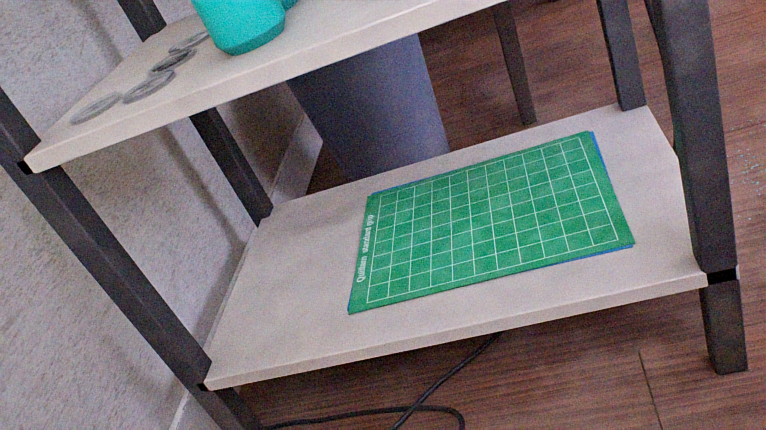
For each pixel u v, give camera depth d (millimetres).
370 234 785
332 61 457
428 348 793
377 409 737
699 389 604
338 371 823
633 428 600
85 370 636
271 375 669
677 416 591
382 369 795
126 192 769
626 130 752
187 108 490
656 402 612
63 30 736
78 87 735
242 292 799
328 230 838
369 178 909
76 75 737
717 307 557
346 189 909
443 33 1712
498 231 690
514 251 653
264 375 670
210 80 486
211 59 543
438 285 657
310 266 785
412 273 690
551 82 1236
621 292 557
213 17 492
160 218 819
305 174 1287
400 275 696
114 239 611
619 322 707
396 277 696
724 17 1174
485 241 685
